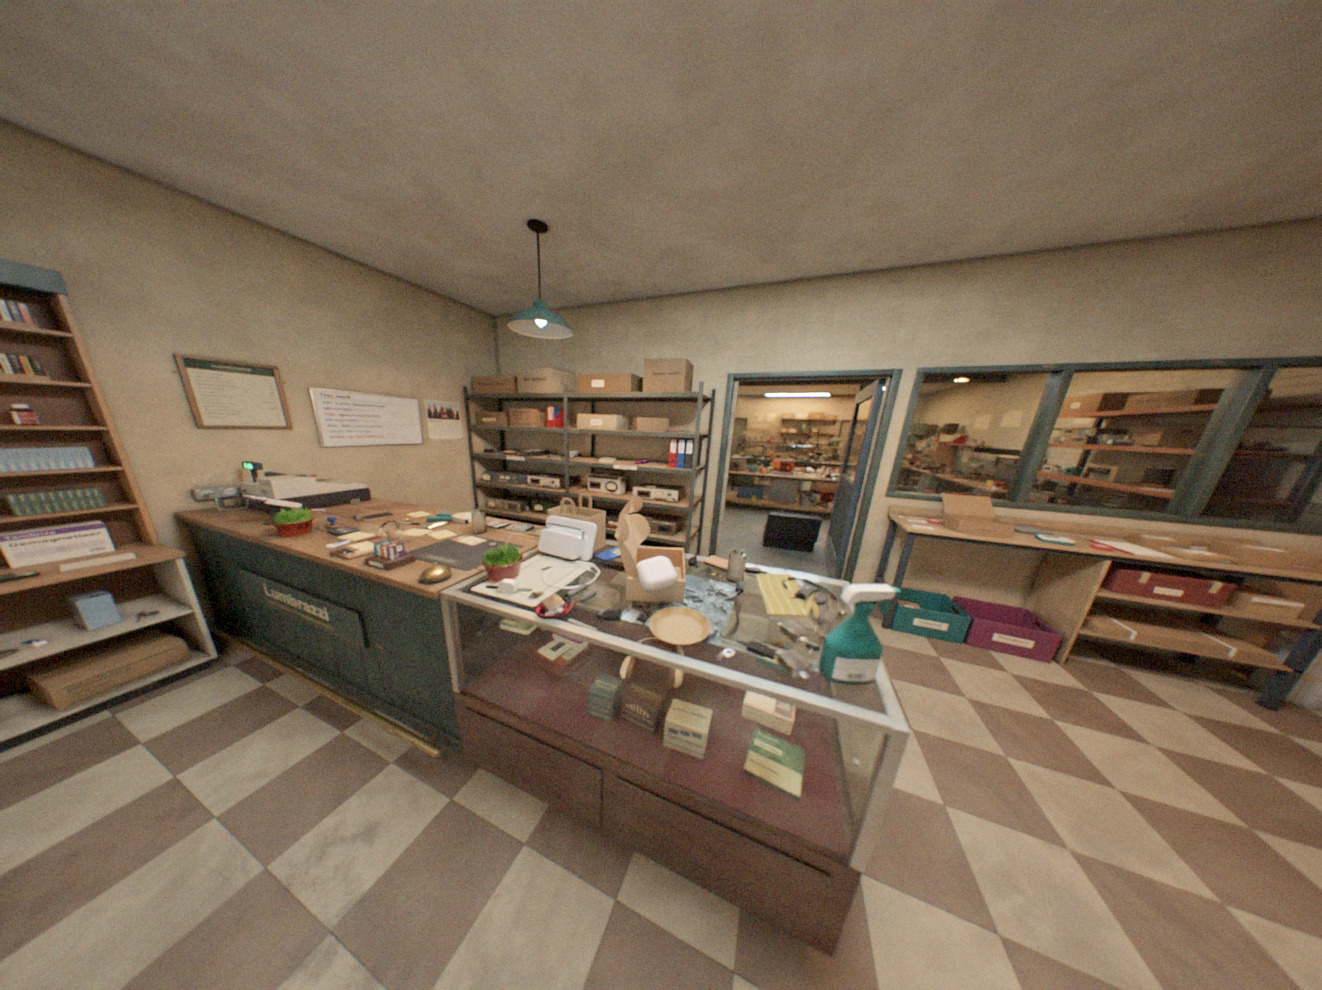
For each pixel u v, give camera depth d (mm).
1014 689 1576
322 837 933
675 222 1565
